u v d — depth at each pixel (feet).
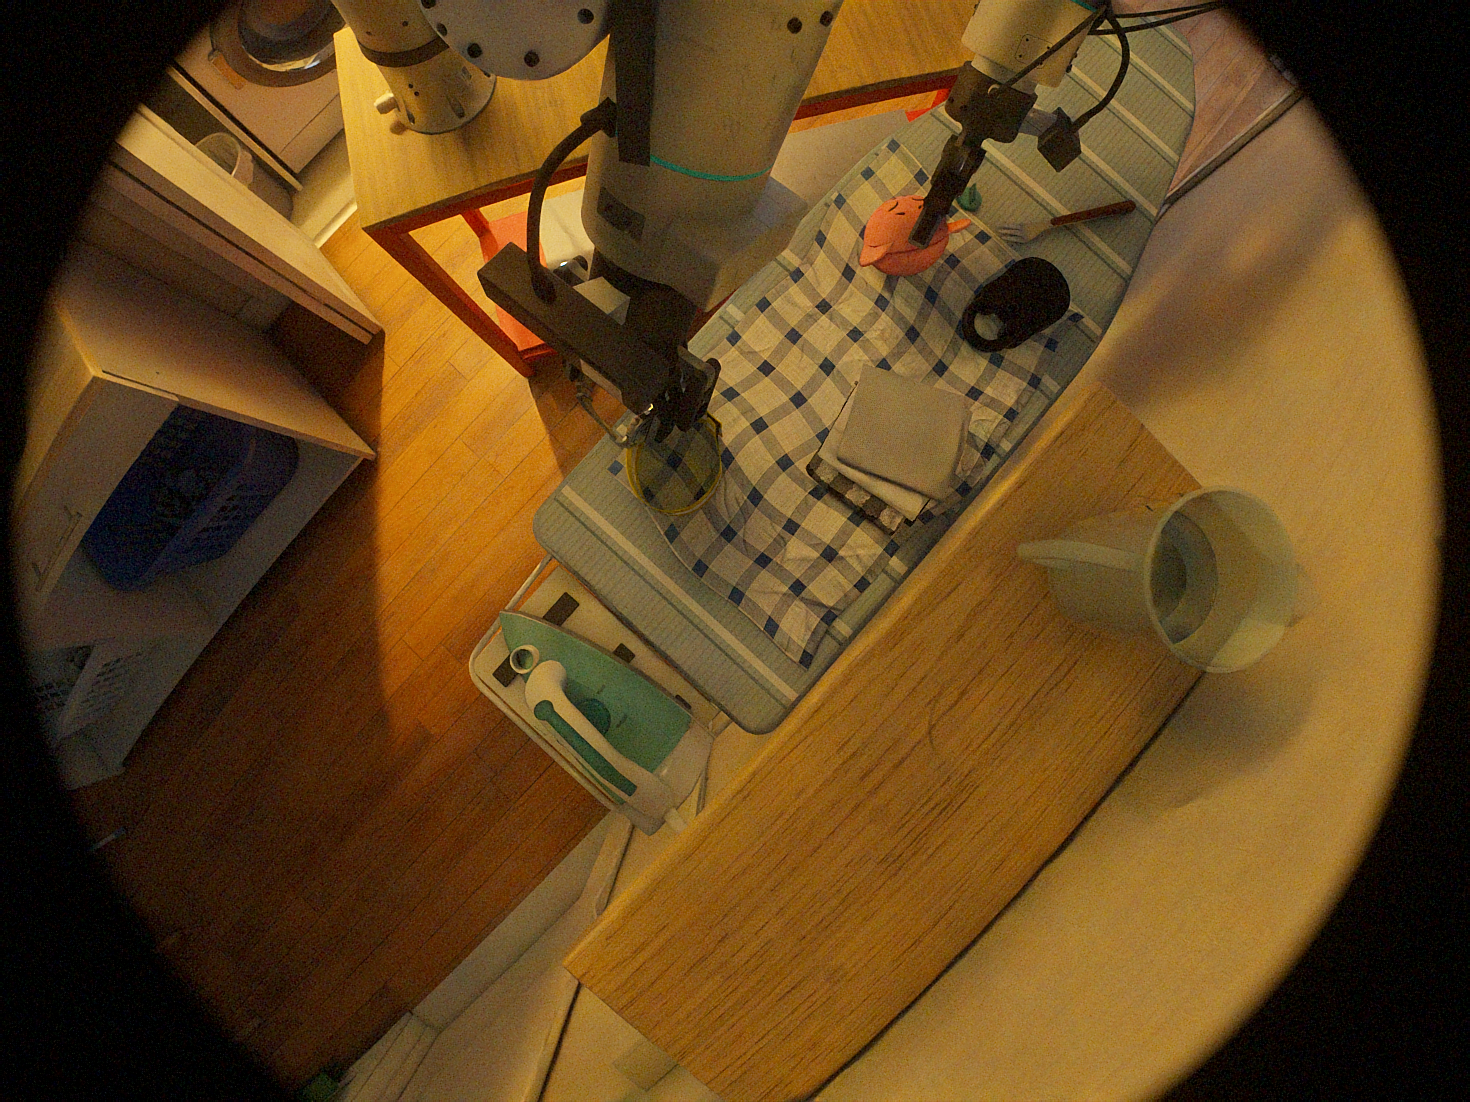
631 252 1.102
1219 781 0.839
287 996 4.881
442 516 5.140
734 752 3.409
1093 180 2.324
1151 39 2.370
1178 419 1.895
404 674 5.063
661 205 1.011
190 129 5.366
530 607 2.282
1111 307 2.293
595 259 1.243
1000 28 1.537
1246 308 2.023
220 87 4.014
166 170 2.831
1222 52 5.443
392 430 5.181
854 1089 0.930
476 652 2.268
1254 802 0.759
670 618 2.221
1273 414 1.416
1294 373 1.451
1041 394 2.271
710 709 2.262
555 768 5.023
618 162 0.983
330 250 5.277
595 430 5.184
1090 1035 0.693
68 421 2.396
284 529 4.934
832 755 1.012
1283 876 0.637
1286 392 1.428
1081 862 0.950
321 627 5.083
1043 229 2.274
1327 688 0.778
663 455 2.253
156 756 5.006
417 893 4.954
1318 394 1.291
